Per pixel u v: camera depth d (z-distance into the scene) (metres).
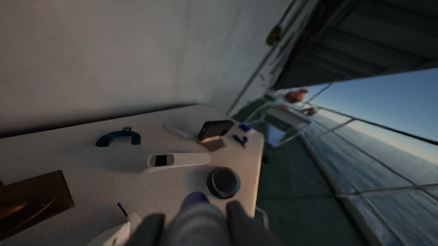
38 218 0.107
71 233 0.110
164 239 0.052
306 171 1.334
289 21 0.868
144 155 0.212
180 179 0.198
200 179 0.212
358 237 0.792
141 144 0.231
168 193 0.171
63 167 0.151
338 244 0.691
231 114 1.944
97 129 0.222
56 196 0.122
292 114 0.737
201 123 0.408
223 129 0.298
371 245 0.766
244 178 0.256
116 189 0.152
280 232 0.624
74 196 0.132
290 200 0.852
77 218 0.119
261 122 1.392
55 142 0.174
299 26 1.127
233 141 0.382
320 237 0.686
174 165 0.183
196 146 0.289
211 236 0.052
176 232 0.054
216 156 0.285
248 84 1.298
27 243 0.097
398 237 0.686
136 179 0.172
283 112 0.817
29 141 0.162
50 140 0.174
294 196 0.904
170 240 0.052
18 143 0.156
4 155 0.140
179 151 0.253
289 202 0.832
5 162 0.135
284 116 0.825
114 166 0.176
